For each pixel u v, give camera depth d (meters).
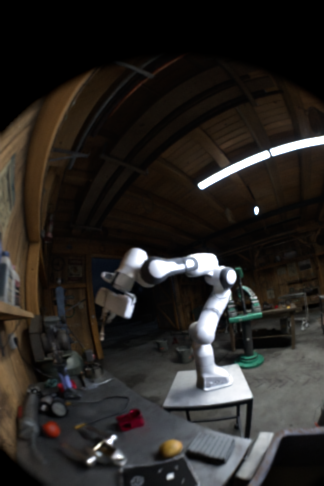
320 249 4.088
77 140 0.530
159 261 0.515
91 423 0.292
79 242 3.561
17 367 0.383
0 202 0.185
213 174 2.156
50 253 2.994
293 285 5.119
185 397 0.652
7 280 0.252
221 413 1.146
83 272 3.758
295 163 1.647
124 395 0.506
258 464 0.126
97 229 2.704
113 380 0.654
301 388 1.018
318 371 1.112
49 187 0.902
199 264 0.656
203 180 2.314
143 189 2.603
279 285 5.498
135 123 0.789
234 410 1.138
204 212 3.920
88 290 3.655
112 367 2.889
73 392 0.432
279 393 1.132
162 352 3.779
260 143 1.276
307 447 0.104
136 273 0.575
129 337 6.633
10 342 0.372
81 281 3.589
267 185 2.626
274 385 1.319
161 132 0.988
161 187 2.652
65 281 3.300
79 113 0.269
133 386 2.006
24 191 0.414
